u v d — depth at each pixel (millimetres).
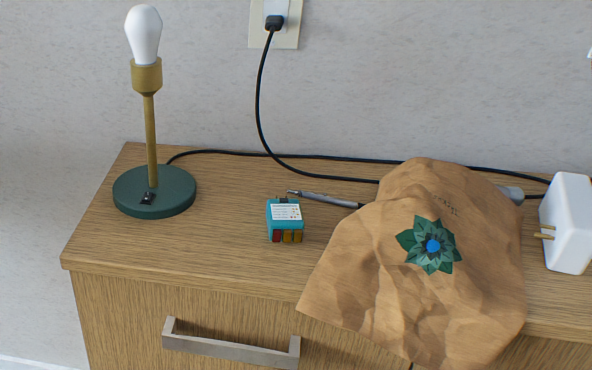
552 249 609
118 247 699
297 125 829
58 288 1234
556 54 678
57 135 961
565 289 592
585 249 582
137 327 754
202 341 682
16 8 829
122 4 782
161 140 911
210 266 659
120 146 940
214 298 677
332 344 673
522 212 678
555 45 672
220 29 768
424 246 602
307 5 718
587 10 641
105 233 723
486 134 763
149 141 723
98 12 799
